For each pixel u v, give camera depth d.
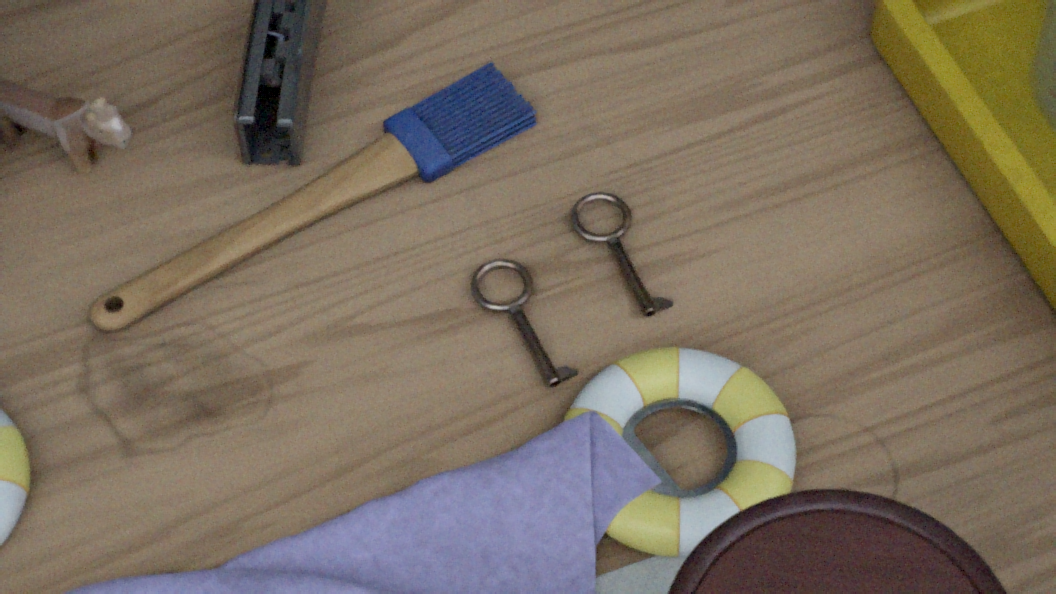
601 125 0.845
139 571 0.727
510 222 0.816
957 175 0.829
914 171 0.830
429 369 0.776
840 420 0.762
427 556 0.727
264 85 0.851
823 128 0.843
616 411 0.748
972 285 0.797
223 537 0.735
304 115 0.834
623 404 0.750
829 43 0.871
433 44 0.872
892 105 0.850
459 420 0.763
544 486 0.727
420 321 0.789
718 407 0.752
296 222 0.807
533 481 0.728
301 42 0.809
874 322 0.787
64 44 0.874
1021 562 0.727
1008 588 0.721
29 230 0.816
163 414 0.765
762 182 0.827
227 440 0.759
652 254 0.807
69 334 0.787
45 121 0.812
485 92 0.843
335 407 0.767
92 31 0.878
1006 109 0.836
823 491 0.595
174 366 0.778
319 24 0.863
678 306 0.792
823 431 0.759
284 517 0.740
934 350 0.779
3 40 0.876
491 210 0.820
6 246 0.812
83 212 0.821
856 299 0.793
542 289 0.797
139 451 0.756
